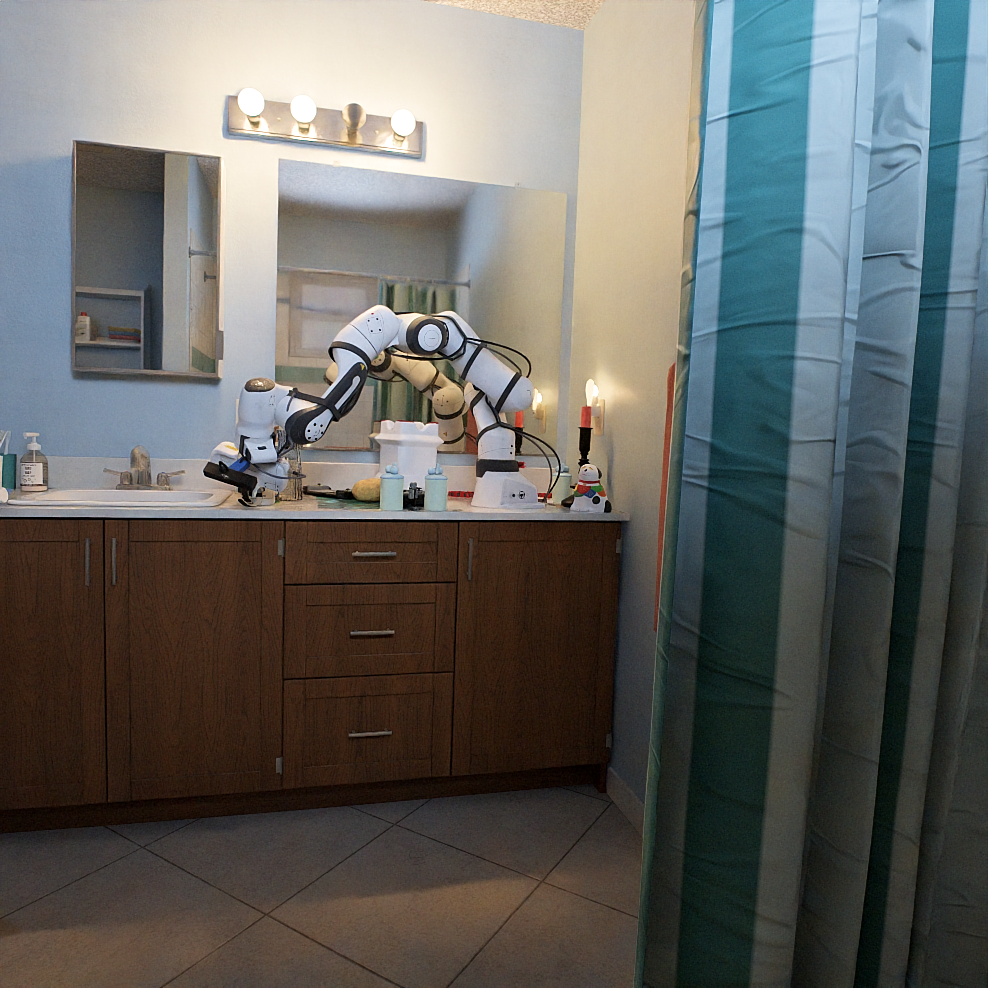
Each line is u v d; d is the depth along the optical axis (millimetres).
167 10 2162
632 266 2081
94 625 1760
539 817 2016
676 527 670
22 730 1744
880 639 687
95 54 2124
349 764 1951
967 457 725
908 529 714
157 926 1509
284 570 1883
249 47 2228
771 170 658
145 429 2247
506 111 2445
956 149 675
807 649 658
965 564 721
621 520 2066
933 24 687
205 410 2286
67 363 2176
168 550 1796
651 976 755
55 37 2094
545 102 2476
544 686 2079
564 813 2042
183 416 2271
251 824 1921
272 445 1779
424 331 1843
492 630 2025
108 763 1794
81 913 1536
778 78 651
